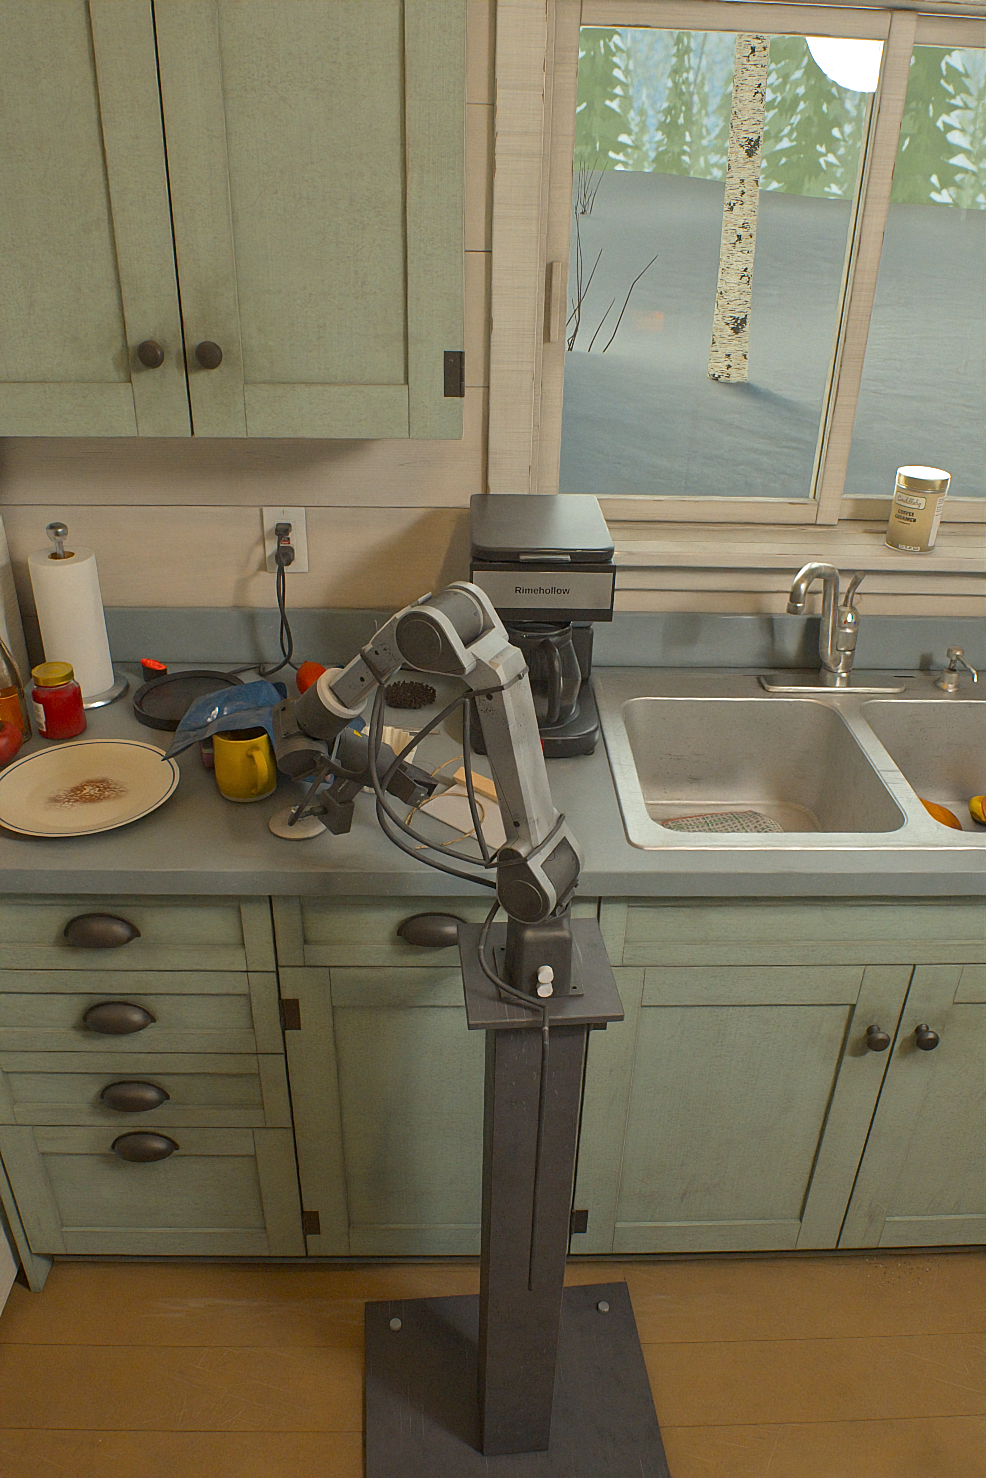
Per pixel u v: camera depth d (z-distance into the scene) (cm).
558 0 153.1
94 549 182.9
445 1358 173.7
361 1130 166.4
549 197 165.6
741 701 183.2
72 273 133.3
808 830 184.2
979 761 189.3
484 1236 143.5
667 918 148.4
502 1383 151.2
